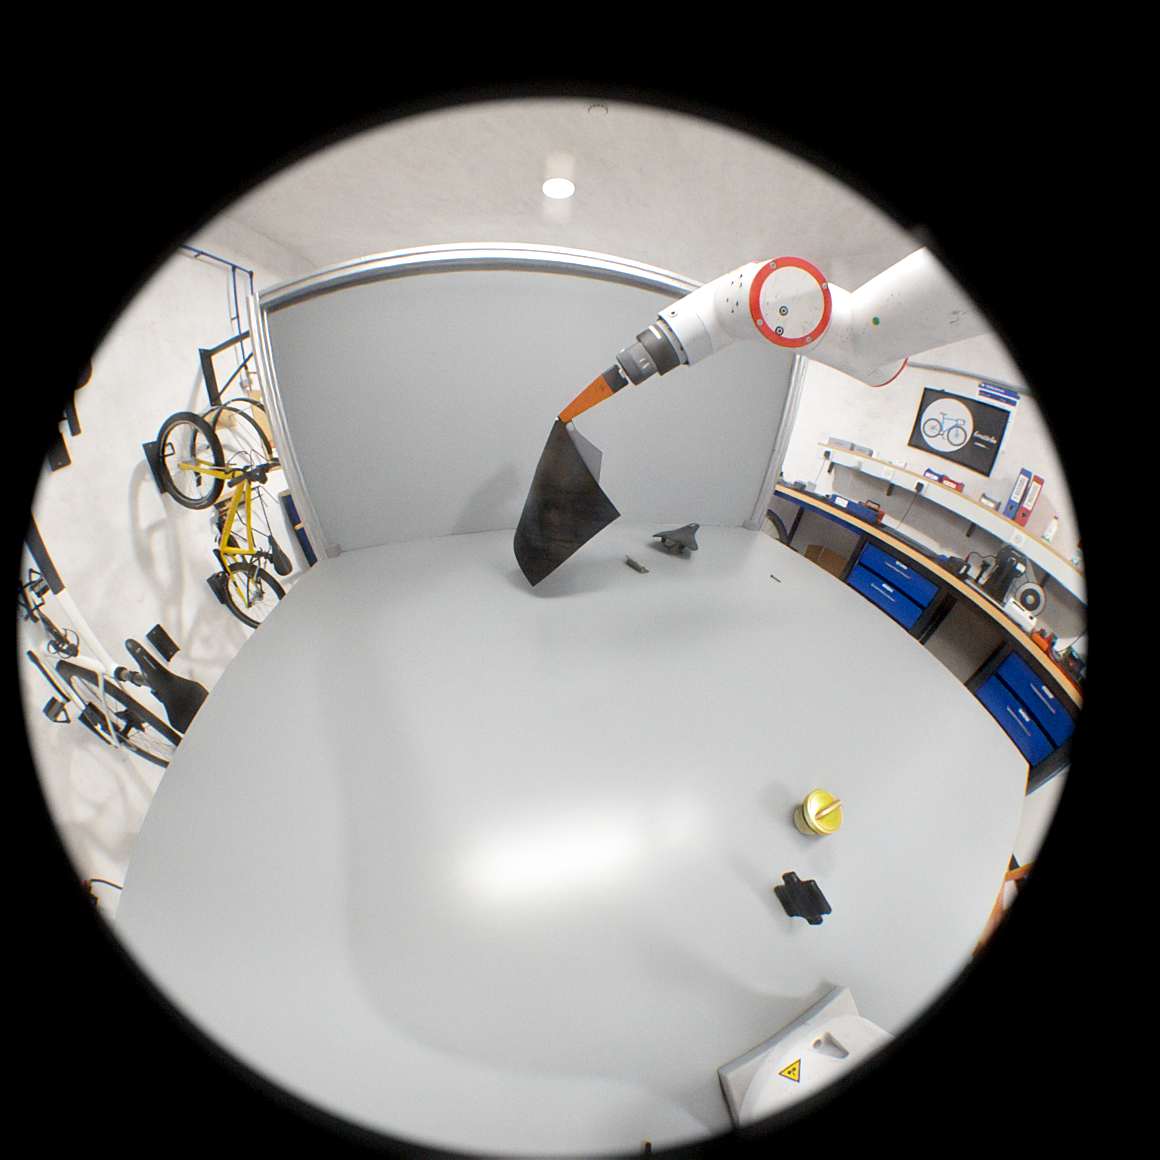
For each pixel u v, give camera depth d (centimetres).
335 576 64.6
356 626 48.2
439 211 85.5
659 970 13.9
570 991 13.1
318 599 55.9
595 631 48.0
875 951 8.9
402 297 38.7
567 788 27.7
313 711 33.0
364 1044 7.1
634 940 16.2
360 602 54.6
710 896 18.3
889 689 35.3
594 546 76.9
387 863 20.3
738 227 78.1
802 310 10.8
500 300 44.6
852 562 124.6
